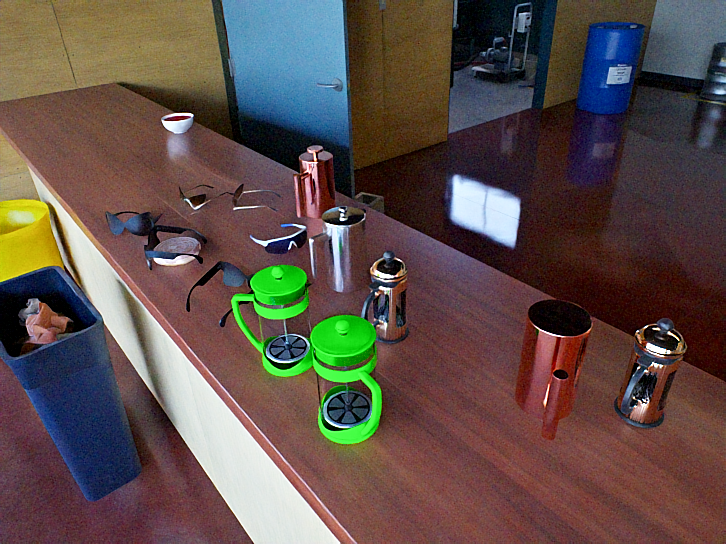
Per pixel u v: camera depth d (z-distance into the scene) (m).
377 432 0.945
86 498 2.096
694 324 2.906
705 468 0.860
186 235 1.603
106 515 2.049
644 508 0.805
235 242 1.556
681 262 3.441
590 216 4.029
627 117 6.071
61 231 3.137
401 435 0.937
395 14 4.578
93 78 3.343
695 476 0.849
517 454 0.895
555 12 5.896
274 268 1.002
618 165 4.867
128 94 3.135
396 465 0.885
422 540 0.774
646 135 5.533
